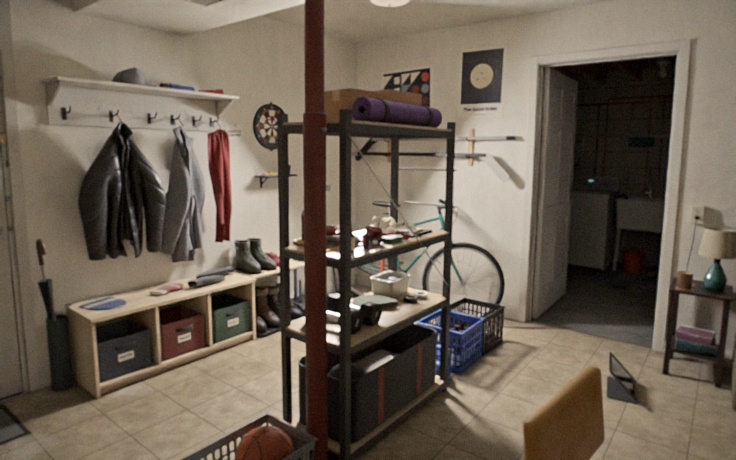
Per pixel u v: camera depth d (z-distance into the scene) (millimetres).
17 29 2432
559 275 4356
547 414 950
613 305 4241
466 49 3900
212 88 3385
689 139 3004
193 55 3244
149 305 2740
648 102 5585
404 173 4396
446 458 2088
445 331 2632
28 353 2581
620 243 5844
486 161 3808
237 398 2586
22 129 2490
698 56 2933
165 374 2852
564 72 5812
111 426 2296
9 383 2533
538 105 3611
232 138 3557
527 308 3799
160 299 2843
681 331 2903
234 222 3637
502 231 3855
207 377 2824
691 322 3089
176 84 3048
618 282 5012
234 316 3262
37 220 2581
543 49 3517
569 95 4184
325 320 1901
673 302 2827
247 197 3715
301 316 3802
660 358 3127
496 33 3729
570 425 1006
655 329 3225
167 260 3220
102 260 2877
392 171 2755
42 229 2604
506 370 2953
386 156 4432
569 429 1002
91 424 2309
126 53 2886
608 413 2455
